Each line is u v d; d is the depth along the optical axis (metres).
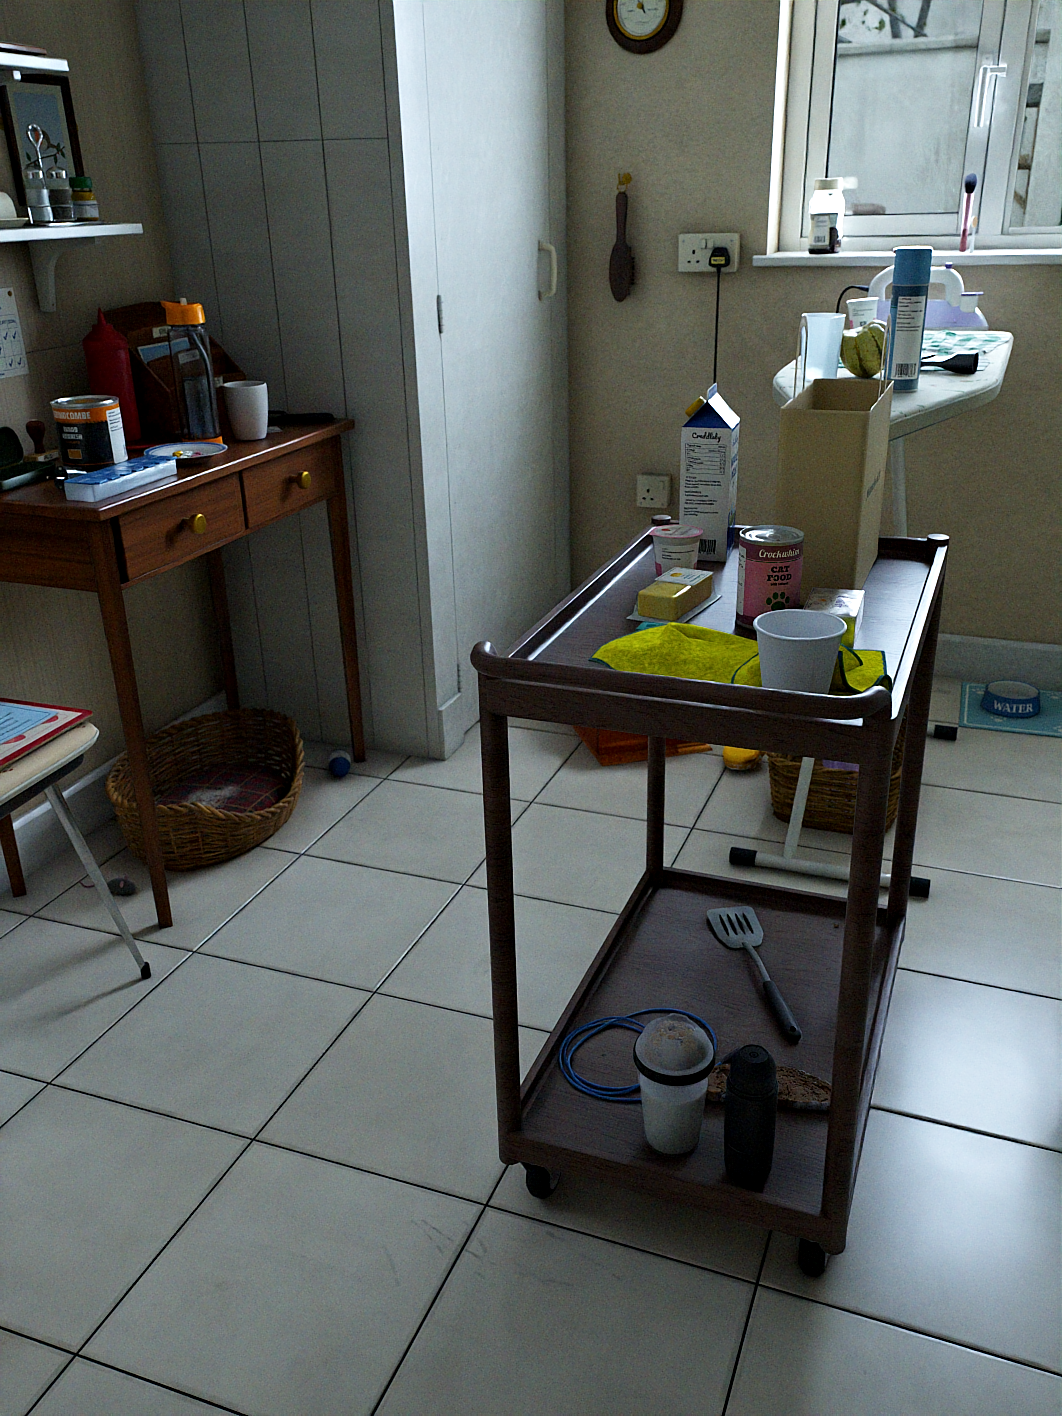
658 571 1.635
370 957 2.120
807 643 1.164
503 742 1.311
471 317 2.699
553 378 3.207
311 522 2.715
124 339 2.306
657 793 2.010
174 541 2.088
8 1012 2.005
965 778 2.697
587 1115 1.572
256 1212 1.604
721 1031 1.720
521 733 2.965
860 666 1.339
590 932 2.175
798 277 3.009
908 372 1.962
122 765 2.509
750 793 2.652
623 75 2.981
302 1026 1.951
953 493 3.069
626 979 1.835
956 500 3.072
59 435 2.074
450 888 2.321
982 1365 1.384
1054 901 2.240
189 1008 2.001
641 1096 1.503
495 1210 1.597
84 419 2.048
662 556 1.618
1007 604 3.124
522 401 3.031
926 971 2.052
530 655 1.394
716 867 2.370
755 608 1.447
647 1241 1.546
